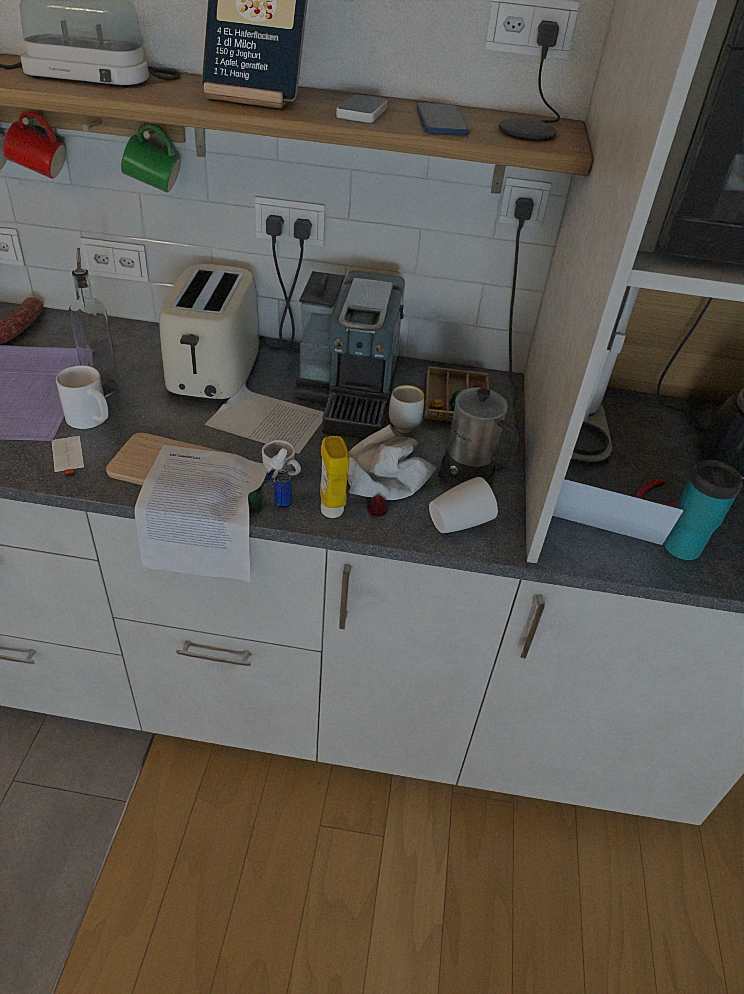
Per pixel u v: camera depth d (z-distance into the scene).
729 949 1.711
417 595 1.403
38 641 1.694
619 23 1.174
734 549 1.368
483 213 1.521
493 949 1.679
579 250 1.240
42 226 1.680
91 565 1.483
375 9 1.317
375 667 1.572
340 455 1.255
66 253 1.715
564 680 1.511
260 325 1.769
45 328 1.750
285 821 1.860
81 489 1.359
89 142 1.538
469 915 1.729
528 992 1.620
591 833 1.892
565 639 1.426
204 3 1.348
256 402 1.593
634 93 0.988
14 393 1.554
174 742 1.993
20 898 1.683
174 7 1.359
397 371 1.722
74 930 1.644
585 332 1.085
